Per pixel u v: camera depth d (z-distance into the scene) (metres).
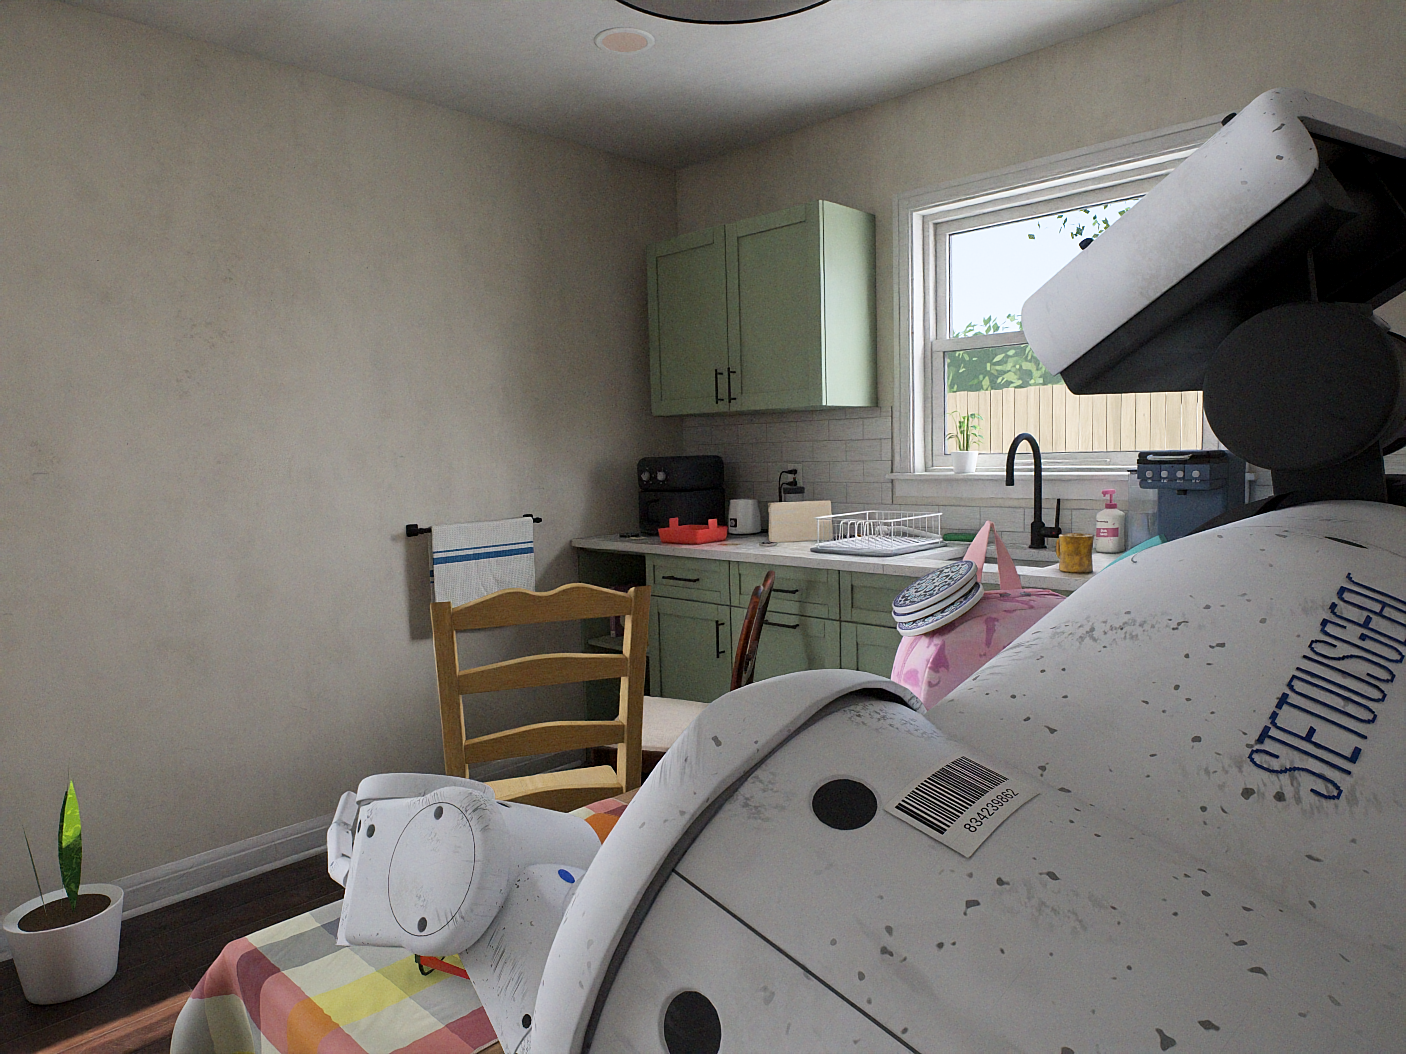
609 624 3.733
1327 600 0.168
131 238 2.482
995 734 0.161
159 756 2.586
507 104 3.122
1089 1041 0.107
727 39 2.673
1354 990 0.111
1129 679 0.165
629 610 1.730
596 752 2.473
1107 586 0.192
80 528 2.427
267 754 2.799
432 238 3.119
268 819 2.810
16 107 2.291
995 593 0.974
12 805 2.347
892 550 2.743
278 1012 0.830
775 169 3.547
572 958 0.139
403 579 3.097
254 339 2.720
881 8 2.509
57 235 2.363
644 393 3.845
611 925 0.136
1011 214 3.021
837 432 3.438
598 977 0.136
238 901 2.605
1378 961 0.119
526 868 0.470
